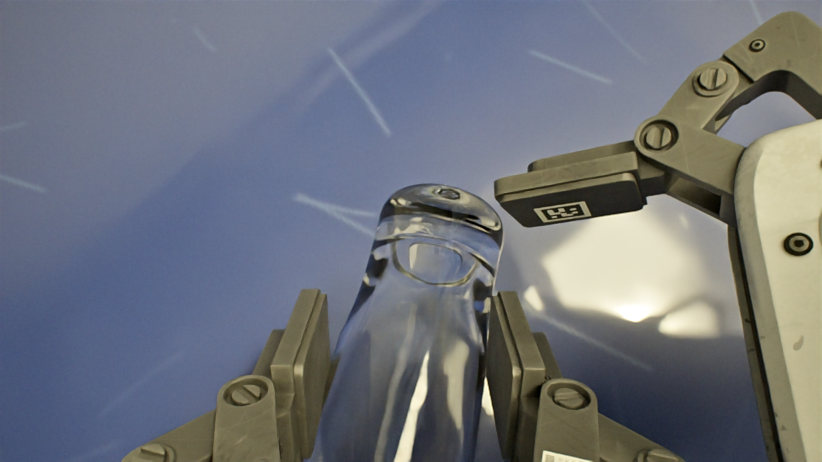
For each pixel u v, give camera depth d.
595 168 0.142
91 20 0.318
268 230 0.281
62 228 0.281
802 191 0.115
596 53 0.312
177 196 0.286
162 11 0.319
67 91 0.304
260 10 0.320
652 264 0.276
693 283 0.273
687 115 0.143
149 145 0.294
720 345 0.264
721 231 0.281
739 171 0.126
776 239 0.115
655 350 0.263
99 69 0.308
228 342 0.264
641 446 0.110
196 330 0.266
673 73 0.308
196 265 0.275
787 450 0.109
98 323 0.267
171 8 0.320
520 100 0.303
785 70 0.136
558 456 0.100
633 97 0.303
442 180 0.289
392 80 0.306
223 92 0.304
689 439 0.252
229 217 0.283
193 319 0.267
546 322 0.267
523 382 0.123
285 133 0.297
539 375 0.122
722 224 0.282
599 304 0.270
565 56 0.311
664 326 0.267
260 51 0.312
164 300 0.270
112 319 0.267
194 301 0.270
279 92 0.304
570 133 0.297
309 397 0.132
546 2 0.322
